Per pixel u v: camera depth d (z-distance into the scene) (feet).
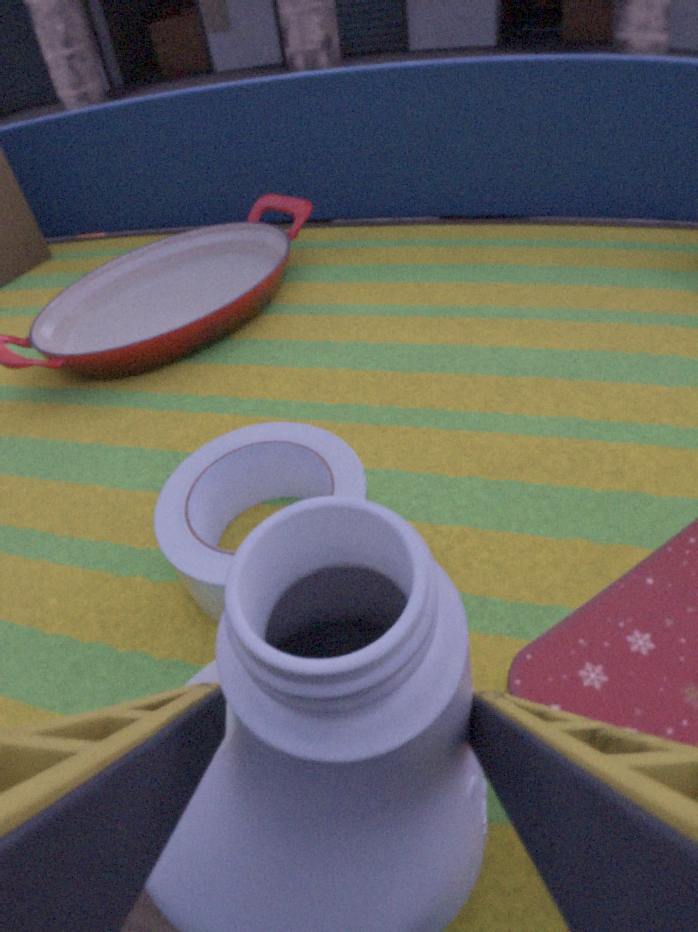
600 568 0.908
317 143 1.991
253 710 0.220
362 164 2.010
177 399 1.422
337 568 0.308
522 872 0.618
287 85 1.859
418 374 1.363
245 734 0.265
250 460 1.032
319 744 0.207
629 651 0.626
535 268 1.682
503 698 0.266
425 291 1.660
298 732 0.212
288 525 0.238
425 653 0.206
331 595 0.328
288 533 0.241
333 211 2.176
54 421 1.426
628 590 0.682
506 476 1.084
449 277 1.706
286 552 0.248
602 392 1.226
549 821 0.167
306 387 1.386
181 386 1.463
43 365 1.372
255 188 2.180
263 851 0.283
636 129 1.679
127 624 0.951
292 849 0.276
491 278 1.668
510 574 0.925
